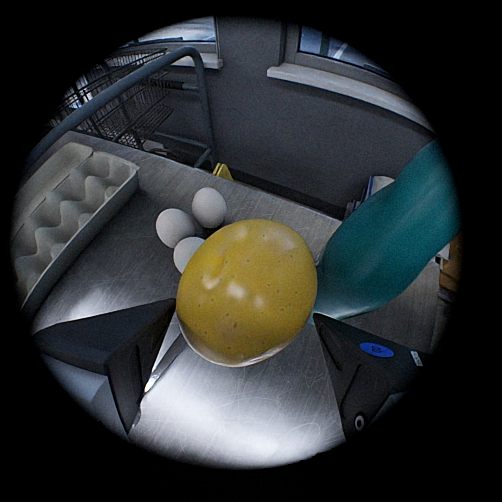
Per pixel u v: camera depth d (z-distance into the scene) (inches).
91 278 9.05
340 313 5.09
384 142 31.38
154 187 11.62
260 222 3.48
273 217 10.31
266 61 29.79
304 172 45.61
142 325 2.54
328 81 27.07
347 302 4.45
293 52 28.77
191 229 8.63
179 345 7.38
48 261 9.09
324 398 6.55
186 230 8.36
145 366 2.56
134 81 22.65
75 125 18.93
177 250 7.32
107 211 9.78
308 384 6.82
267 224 3.42
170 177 11.96
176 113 48.28
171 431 6.18
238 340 2.78
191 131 51.35
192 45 34.31
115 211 10.40
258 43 27.71
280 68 29.49
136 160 12.90
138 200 11.20
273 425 6.23
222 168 27.81
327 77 27.84
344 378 2.56
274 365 7.19
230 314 2.75
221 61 32.36
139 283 8.88
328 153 38.80
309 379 6.89
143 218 10.59
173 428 6.23
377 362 2.05
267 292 2.78
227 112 41.83
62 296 8.64
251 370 7.14
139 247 9.76
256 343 2.80
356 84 26.95
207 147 48.28
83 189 10.98
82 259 9.55
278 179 51.28
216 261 3.04
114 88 20.96
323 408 6.39
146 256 9.51
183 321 3.20
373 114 28.74
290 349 7.43
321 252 5.36
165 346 7.62
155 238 9.97
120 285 8.86
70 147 12.80
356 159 36.76
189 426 6.27
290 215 10.33
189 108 45.26
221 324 2.79
